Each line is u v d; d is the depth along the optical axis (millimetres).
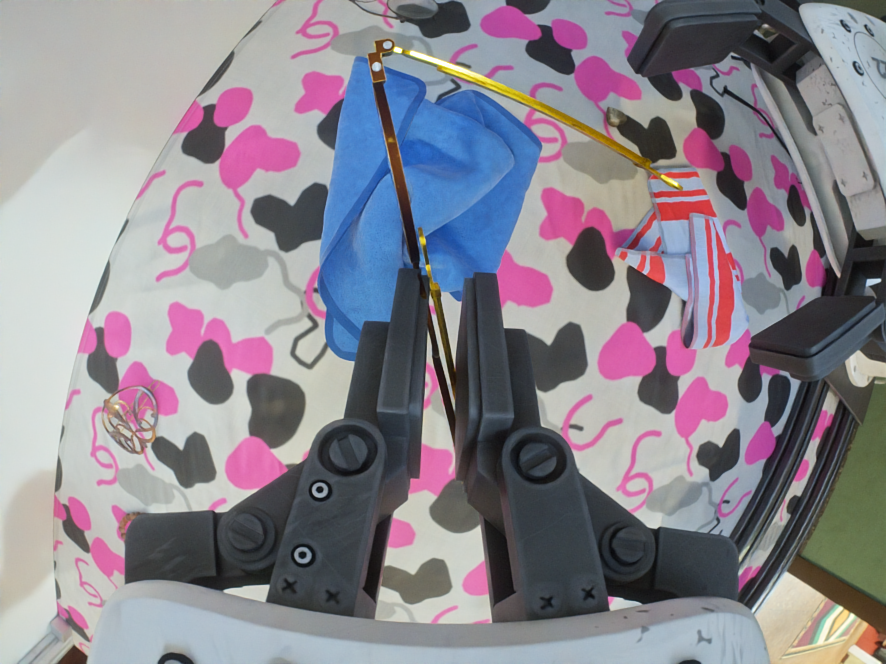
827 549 942
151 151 255
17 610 165
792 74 82
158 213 270
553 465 60
